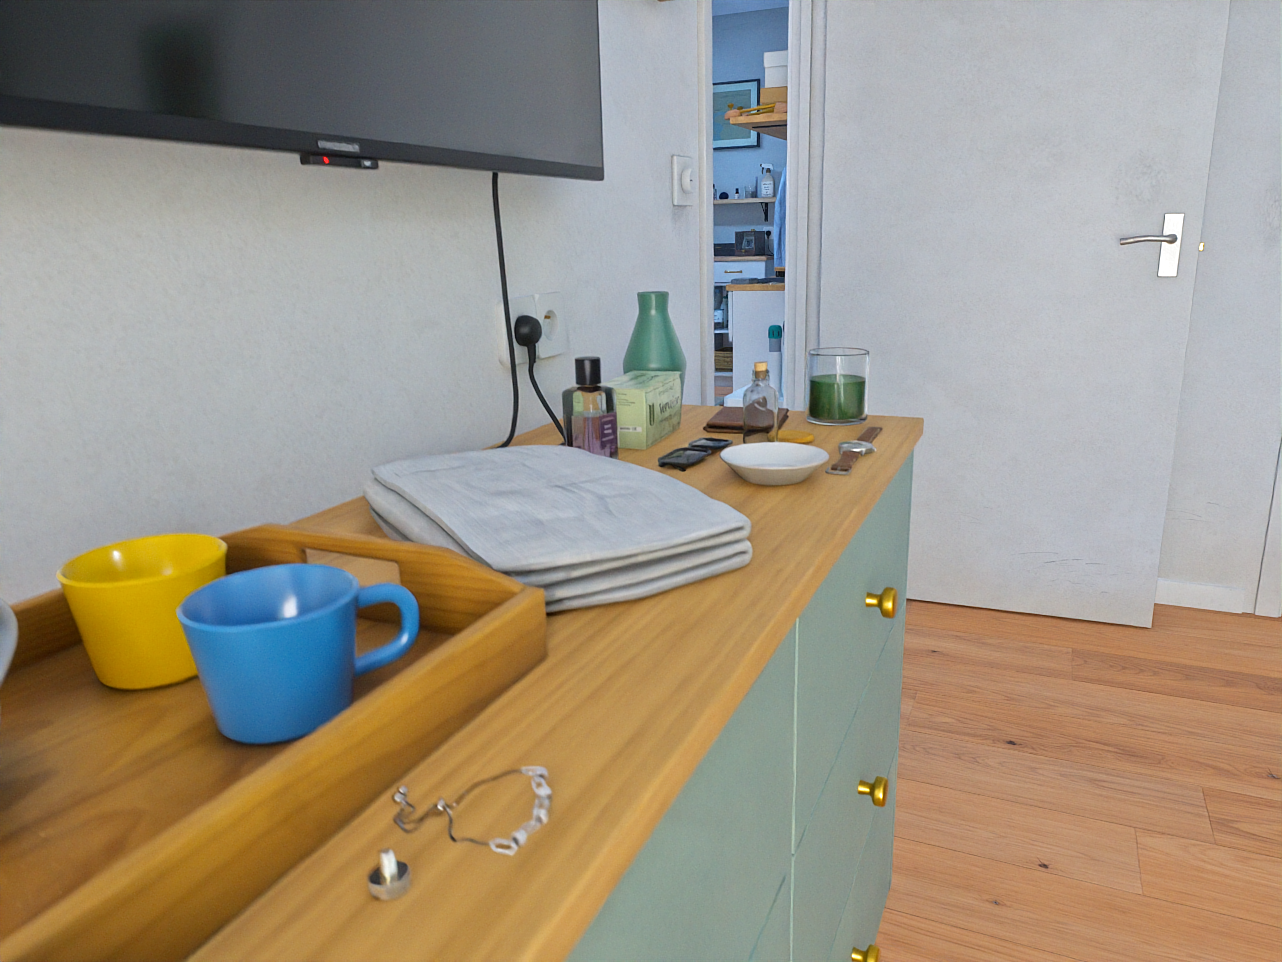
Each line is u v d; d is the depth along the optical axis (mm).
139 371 672
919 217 2390
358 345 881
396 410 940
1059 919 1428
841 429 1132
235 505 762
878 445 1044
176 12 593
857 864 1048
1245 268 2331
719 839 543
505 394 1125
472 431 1067
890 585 1105
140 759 426
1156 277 2221
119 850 362
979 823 1663
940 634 2438
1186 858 1557
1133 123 2160
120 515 668
